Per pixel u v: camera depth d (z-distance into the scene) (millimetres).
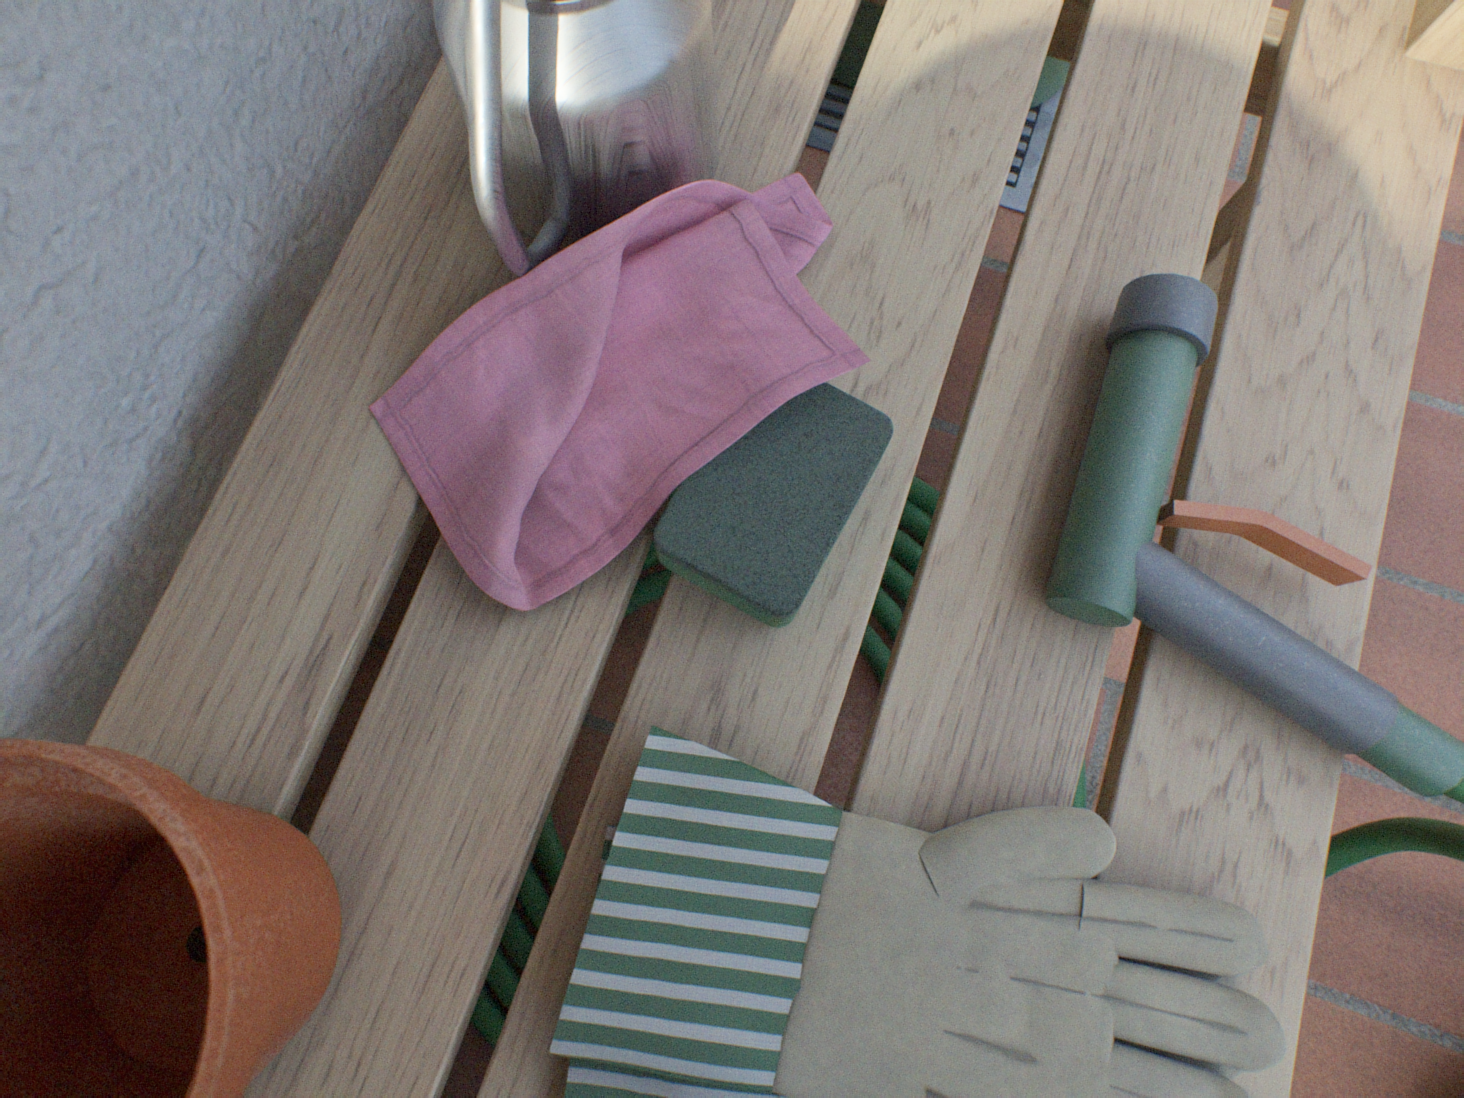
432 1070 334
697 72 354
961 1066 315
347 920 347
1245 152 715
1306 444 400
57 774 259
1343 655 377
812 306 386
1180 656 376
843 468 360
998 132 438
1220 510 363
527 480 367
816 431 364
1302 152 437
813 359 363
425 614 376
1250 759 366
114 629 429
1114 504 356
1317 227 427
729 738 365
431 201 425
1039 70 448
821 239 409
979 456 397
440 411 389
